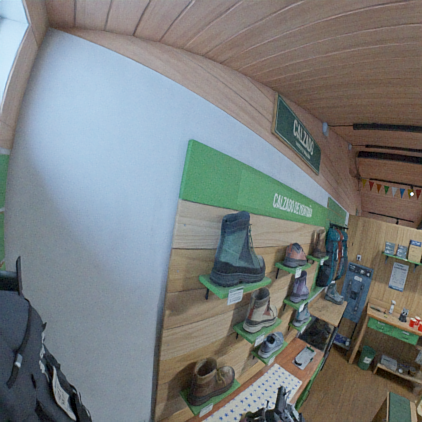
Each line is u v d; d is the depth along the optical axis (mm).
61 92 317
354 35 323
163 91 497
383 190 3683
